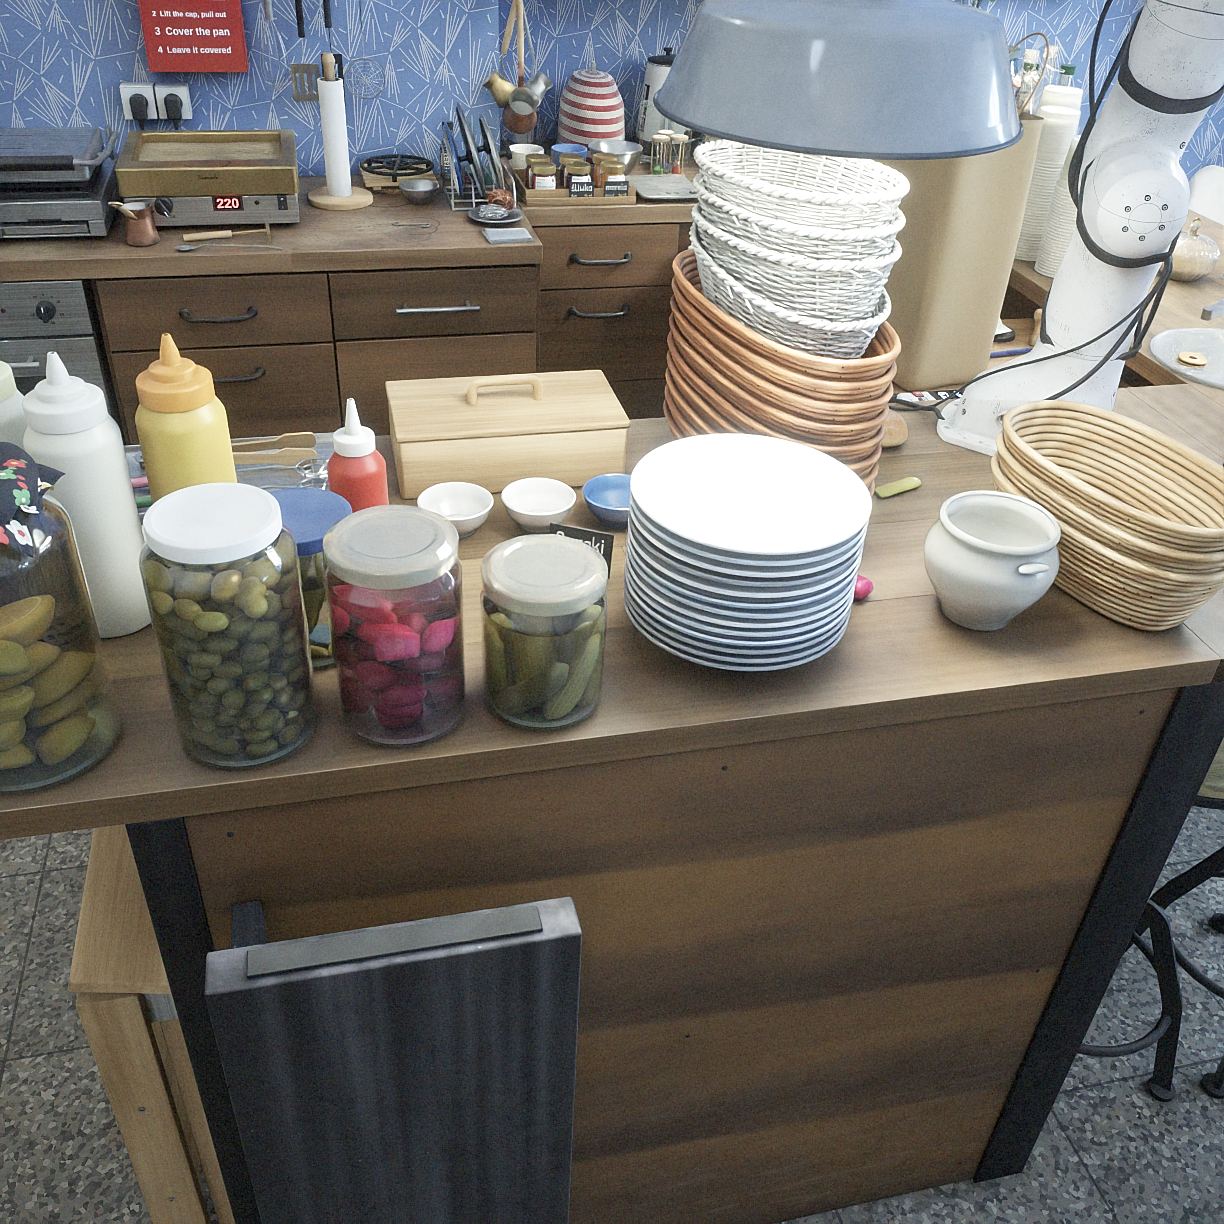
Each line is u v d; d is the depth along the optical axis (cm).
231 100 255.7
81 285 218.6
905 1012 142.4
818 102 86.3
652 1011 129.8
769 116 87.7
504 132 303.6
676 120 93.1
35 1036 186.0
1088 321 140.8
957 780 119.2
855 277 109.4
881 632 118.1
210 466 107.4
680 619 105.3
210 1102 119.6
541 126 305.0
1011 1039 152.3
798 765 112.2
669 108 94.8
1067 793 124.8
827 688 110.2
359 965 86.2
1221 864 187.6
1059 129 206.9
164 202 224.7
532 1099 100.9
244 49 245.1
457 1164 104.0
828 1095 149.5
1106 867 134.1
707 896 120.4
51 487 88.4
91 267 217.1
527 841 109.4
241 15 241.6
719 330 122.8
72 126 251.3
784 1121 150.6
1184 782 127.7
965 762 117.9
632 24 295.9
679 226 267.5
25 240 222.4
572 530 120.8
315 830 102.2
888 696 109.6
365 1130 97.7
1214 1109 185.1
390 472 140.7
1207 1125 182.8
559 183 268.6
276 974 85.2
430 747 100.8
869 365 111.8
